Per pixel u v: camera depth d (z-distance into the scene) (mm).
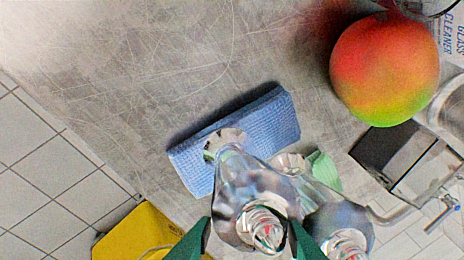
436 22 375
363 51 326
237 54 349
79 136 332
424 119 506
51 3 271
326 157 443
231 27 333
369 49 324
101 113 328
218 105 370
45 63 291
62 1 274
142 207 1446
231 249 492
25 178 1328
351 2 368
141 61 318
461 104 464
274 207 222
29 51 282
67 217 1478
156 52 319
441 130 516
